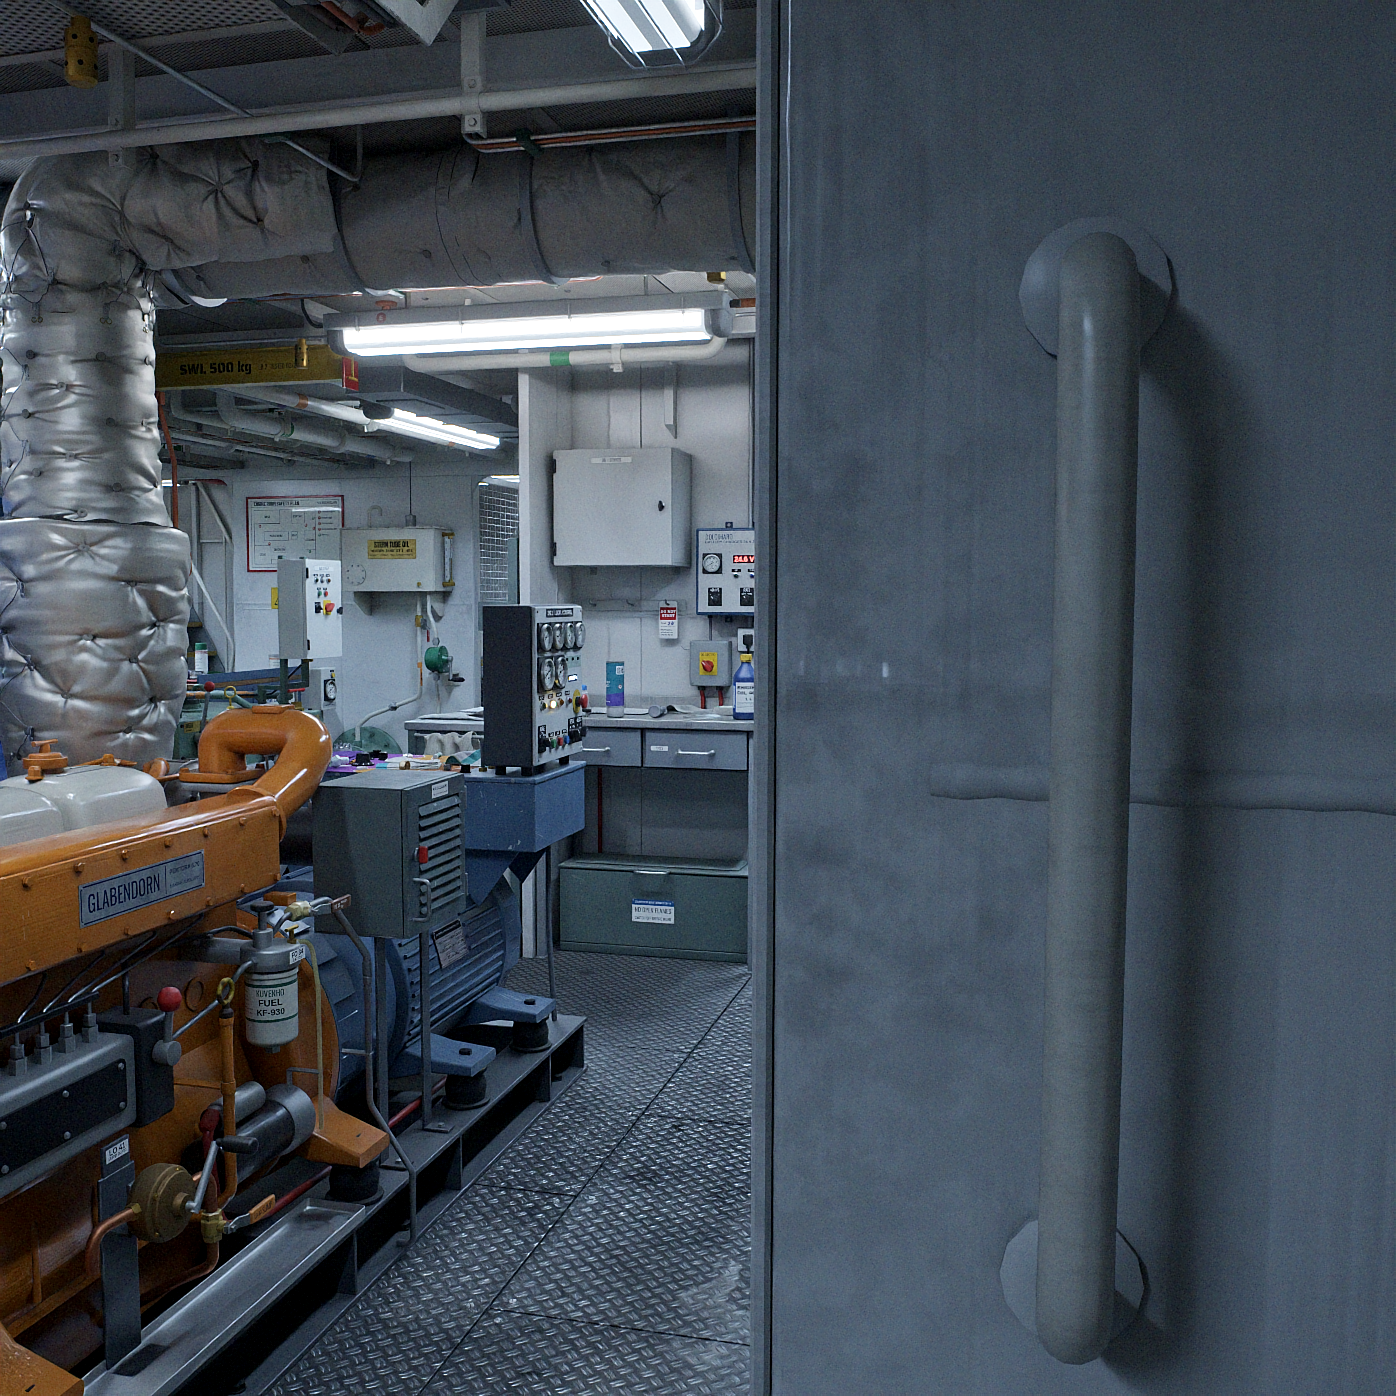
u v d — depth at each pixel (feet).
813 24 1.626
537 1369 7.503
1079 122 1.559
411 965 10.075
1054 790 1.415
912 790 1.662
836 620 1.671
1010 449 1.605
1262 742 1.558
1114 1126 1.422
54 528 8.918
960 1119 1.676
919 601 1.644
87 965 6.997
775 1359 1.763
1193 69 1.525
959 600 1.632
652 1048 12.929
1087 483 1.366
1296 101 1.501
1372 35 1.477
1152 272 1.532
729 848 16.976
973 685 1.635
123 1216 6.280
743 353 16.494
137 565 9.150
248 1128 7.750
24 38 6.775
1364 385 1.504
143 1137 7.288
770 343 1.671
